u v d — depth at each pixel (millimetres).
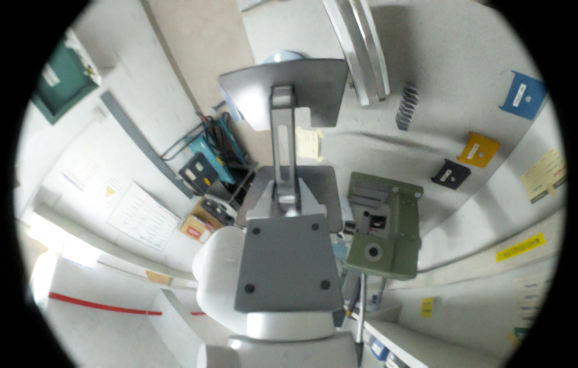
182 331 1043
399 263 275
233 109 284
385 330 285
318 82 134
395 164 350
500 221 135
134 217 1143
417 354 109
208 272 158
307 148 450
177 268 1764
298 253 96
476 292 143
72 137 388
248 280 82
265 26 188
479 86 94
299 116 367
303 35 190
